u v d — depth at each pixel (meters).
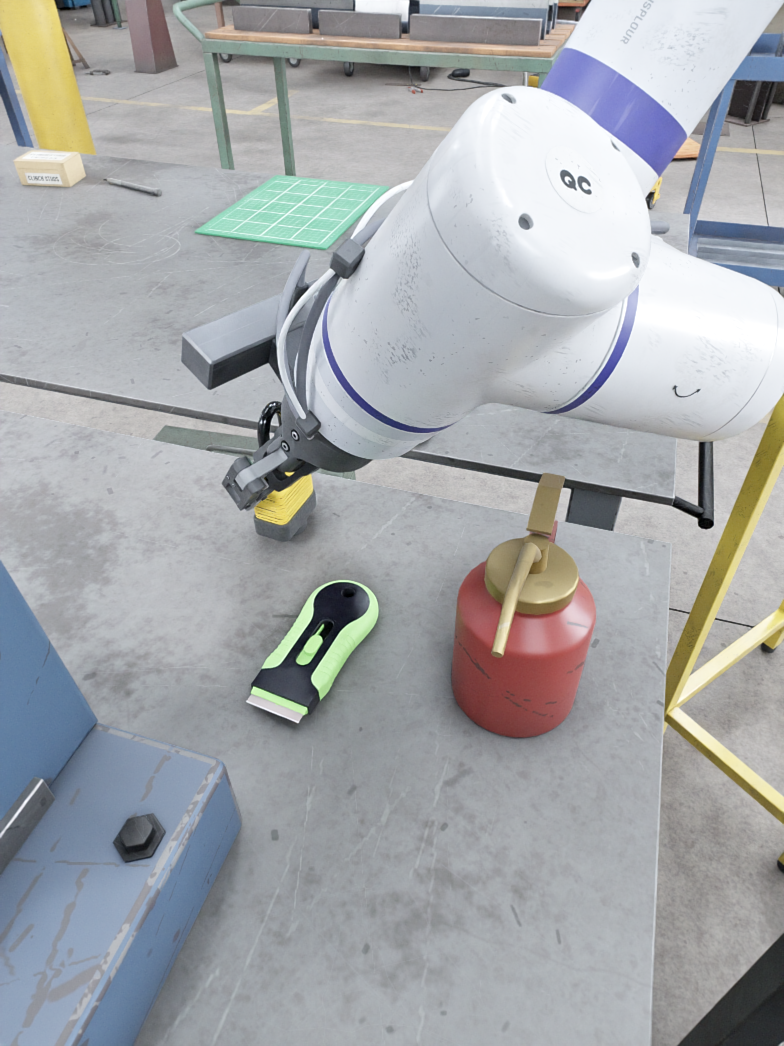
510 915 0.380
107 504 0.632
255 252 1.062
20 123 3.473
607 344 0.341
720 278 0.380
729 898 1.220
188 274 1.002
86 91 5.810
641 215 0.301
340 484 0.652
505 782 0.436
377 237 0.331
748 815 1.327
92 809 0.352
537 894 0.388
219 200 1.233
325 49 2.551
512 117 0.277
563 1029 0.344
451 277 0.288
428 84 6.047
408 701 0.479
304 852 0.405
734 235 3.022
